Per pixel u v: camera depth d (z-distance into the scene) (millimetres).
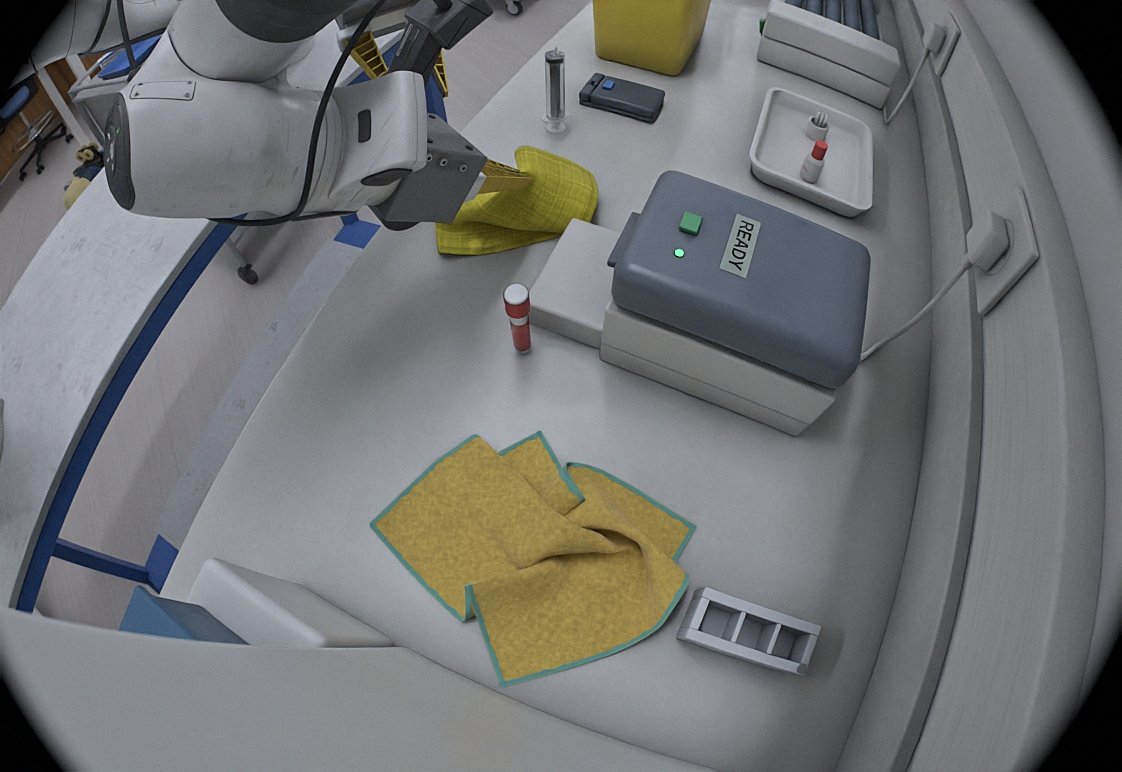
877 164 611
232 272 1689
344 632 302
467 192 405
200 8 197
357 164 297
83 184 1871
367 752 129
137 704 75
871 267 531
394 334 500
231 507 428
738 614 361
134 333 541
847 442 445
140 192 217
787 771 325
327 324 508
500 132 624
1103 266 223
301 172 285
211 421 1171
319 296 1317
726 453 445
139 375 1521
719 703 357
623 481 435
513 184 474
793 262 371
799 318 350
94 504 1318
